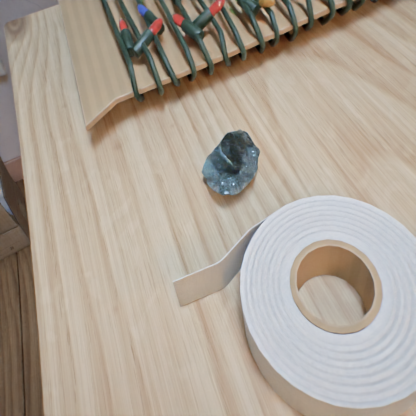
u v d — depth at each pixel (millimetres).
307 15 259
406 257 159
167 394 163
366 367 140
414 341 142
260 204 207
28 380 1008
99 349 177
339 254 168
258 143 231
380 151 214
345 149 219
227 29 264
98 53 270
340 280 178
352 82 247
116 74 255
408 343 142
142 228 210
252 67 270
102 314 186
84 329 184
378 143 218
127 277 195
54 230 218
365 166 210
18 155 1347
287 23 257
